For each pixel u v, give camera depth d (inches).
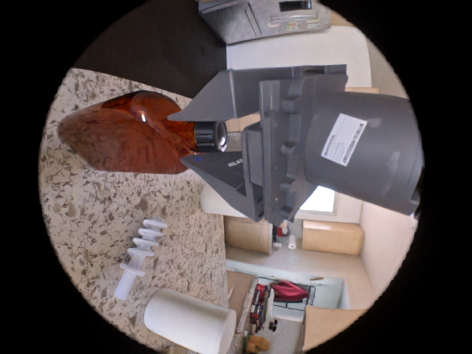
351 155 2.66
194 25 76.22
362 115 2.54
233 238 120.93
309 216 121.76
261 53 109.27
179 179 16.75
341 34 89.36
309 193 4.25
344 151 2.72
